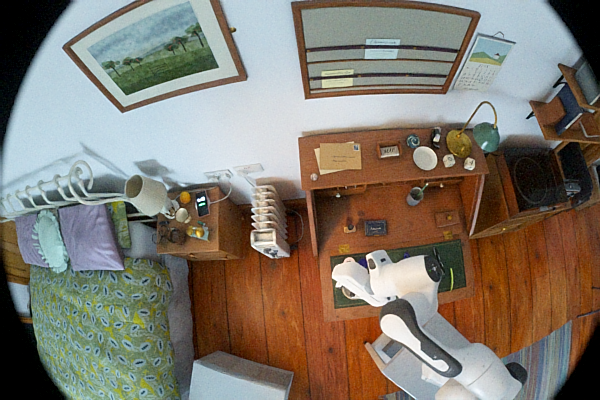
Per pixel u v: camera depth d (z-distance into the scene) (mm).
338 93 925
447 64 770
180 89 813
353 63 787
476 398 512
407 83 879
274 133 1176
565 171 1555
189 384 1650
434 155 1094
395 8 572
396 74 827
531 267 1863
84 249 1217
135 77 704
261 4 562
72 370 1136
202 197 1558
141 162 1254
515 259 1904
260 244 1486
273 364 1838
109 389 1115
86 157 1089
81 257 1228
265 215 1543
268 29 648
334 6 570
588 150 1551
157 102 859
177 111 934
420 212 1326
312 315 1934
